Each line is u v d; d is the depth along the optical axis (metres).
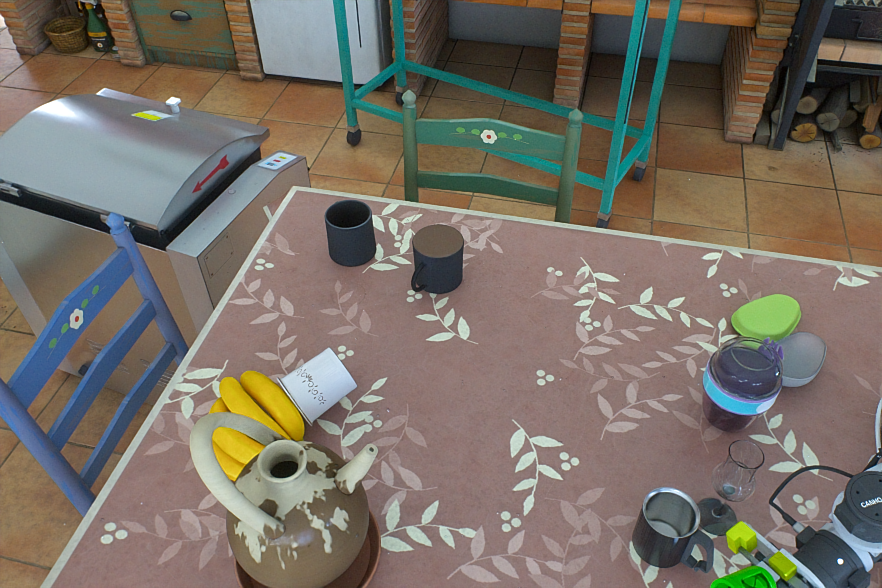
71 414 1.208
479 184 1.630
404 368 1.212
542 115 3.133
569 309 1.300
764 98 2.808
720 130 3.034
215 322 1.280
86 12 3.654
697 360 1.215
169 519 1.027
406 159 1.624
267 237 1.437
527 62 3.456
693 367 1.204
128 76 3.417
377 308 1.308
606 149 2.950
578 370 1.204
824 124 2.908
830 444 1.098
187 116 1.811
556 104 2.808
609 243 1.412
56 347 1.162
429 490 1.054
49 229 1.646
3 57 3.564
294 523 0.821
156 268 1.575
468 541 1.000
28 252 1.757
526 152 1.556
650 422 1.130
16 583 1.740
